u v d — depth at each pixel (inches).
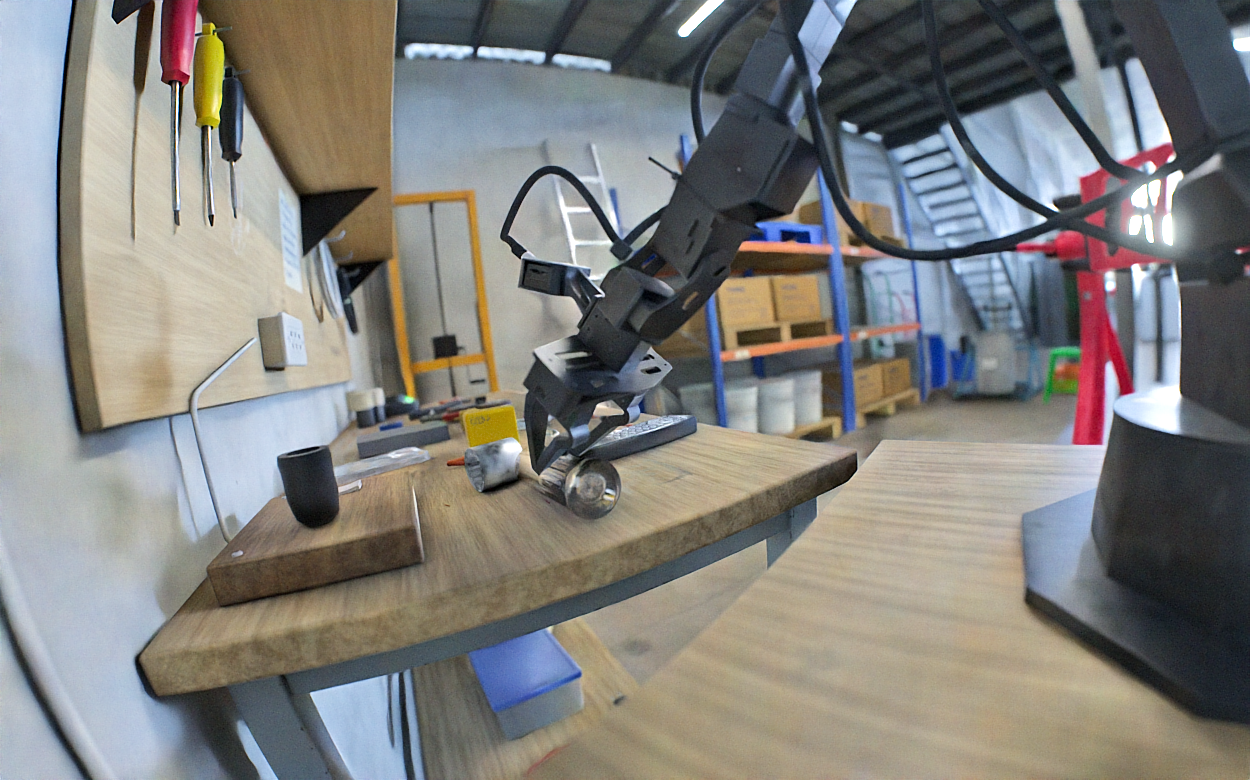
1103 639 4.27
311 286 34.48
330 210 32.06
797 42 7.55
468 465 17.99
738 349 110.97
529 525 13.45
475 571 10.66
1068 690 3.99
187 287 11.48
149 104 8.37
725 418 106.91
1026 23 96.24
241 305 16.80
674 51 130.82
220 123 12.42
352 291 55.86
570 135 129.59
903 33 114.01
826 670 5.99
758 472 15.47
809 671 6.07
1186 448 4.01
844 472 15.76
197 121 10.27
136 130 7.91
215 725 8.42
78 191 5.98
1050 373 118.16
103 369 6.85
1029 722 3.82
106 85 6.35
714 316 104.14
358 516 12.07
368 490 14.86
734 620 7.82
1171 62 3.71
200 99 10.09
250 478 16.67
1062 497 8.97
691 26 106.26
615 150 136.68
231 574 8.89
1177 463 4.15
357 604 9.17
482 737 30.61
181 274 11.06
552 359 11.61
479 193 118.74
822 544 10.04
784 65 8.16
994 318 278.93
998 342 135.88
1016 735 3.73
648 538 11.98
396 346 107.29
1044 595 5.56
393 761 24.98
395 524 11.20
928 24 8.04
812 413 127.20
